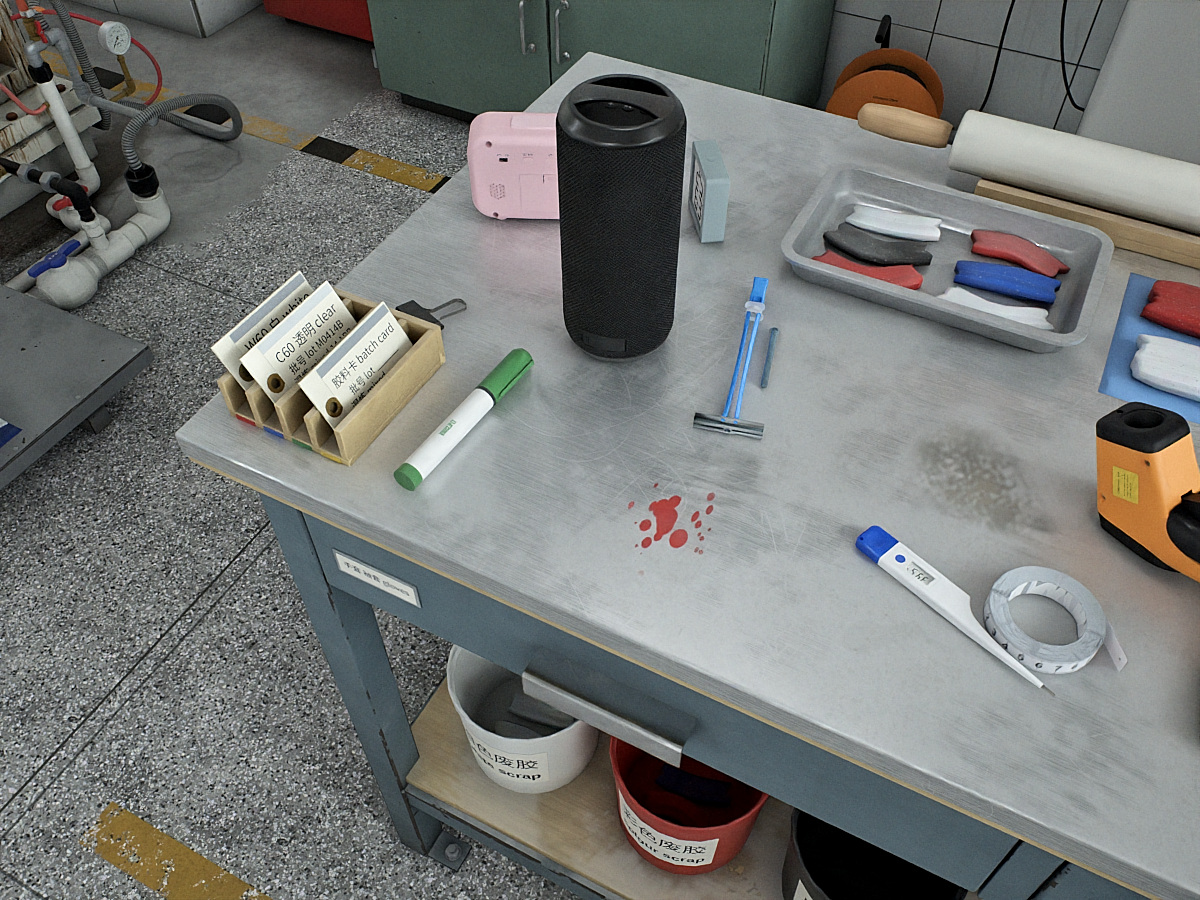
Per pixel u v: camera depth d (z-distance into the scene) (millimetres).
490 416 693
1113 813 511
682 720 665
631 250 638
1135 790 519
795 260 762
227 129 2415
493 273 795
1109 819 509
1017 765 527
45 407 1667
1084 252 793
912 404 701
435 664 1465
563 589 599
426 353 699
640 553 617
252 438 679
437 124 2431
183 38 2715
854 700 552
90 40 2707
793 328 753
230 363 668
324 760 1368
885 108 870
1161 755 531
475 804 1102
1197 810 512
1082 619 575
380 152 2350
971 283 773
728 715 644
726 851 1018
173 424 1778
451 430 662
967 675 562
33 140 2141
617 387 711
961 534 627
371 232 2147
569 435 681
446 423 665
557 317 760
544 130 786
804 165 896
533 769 1054
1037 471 661
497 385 690
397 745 1068
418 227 834
